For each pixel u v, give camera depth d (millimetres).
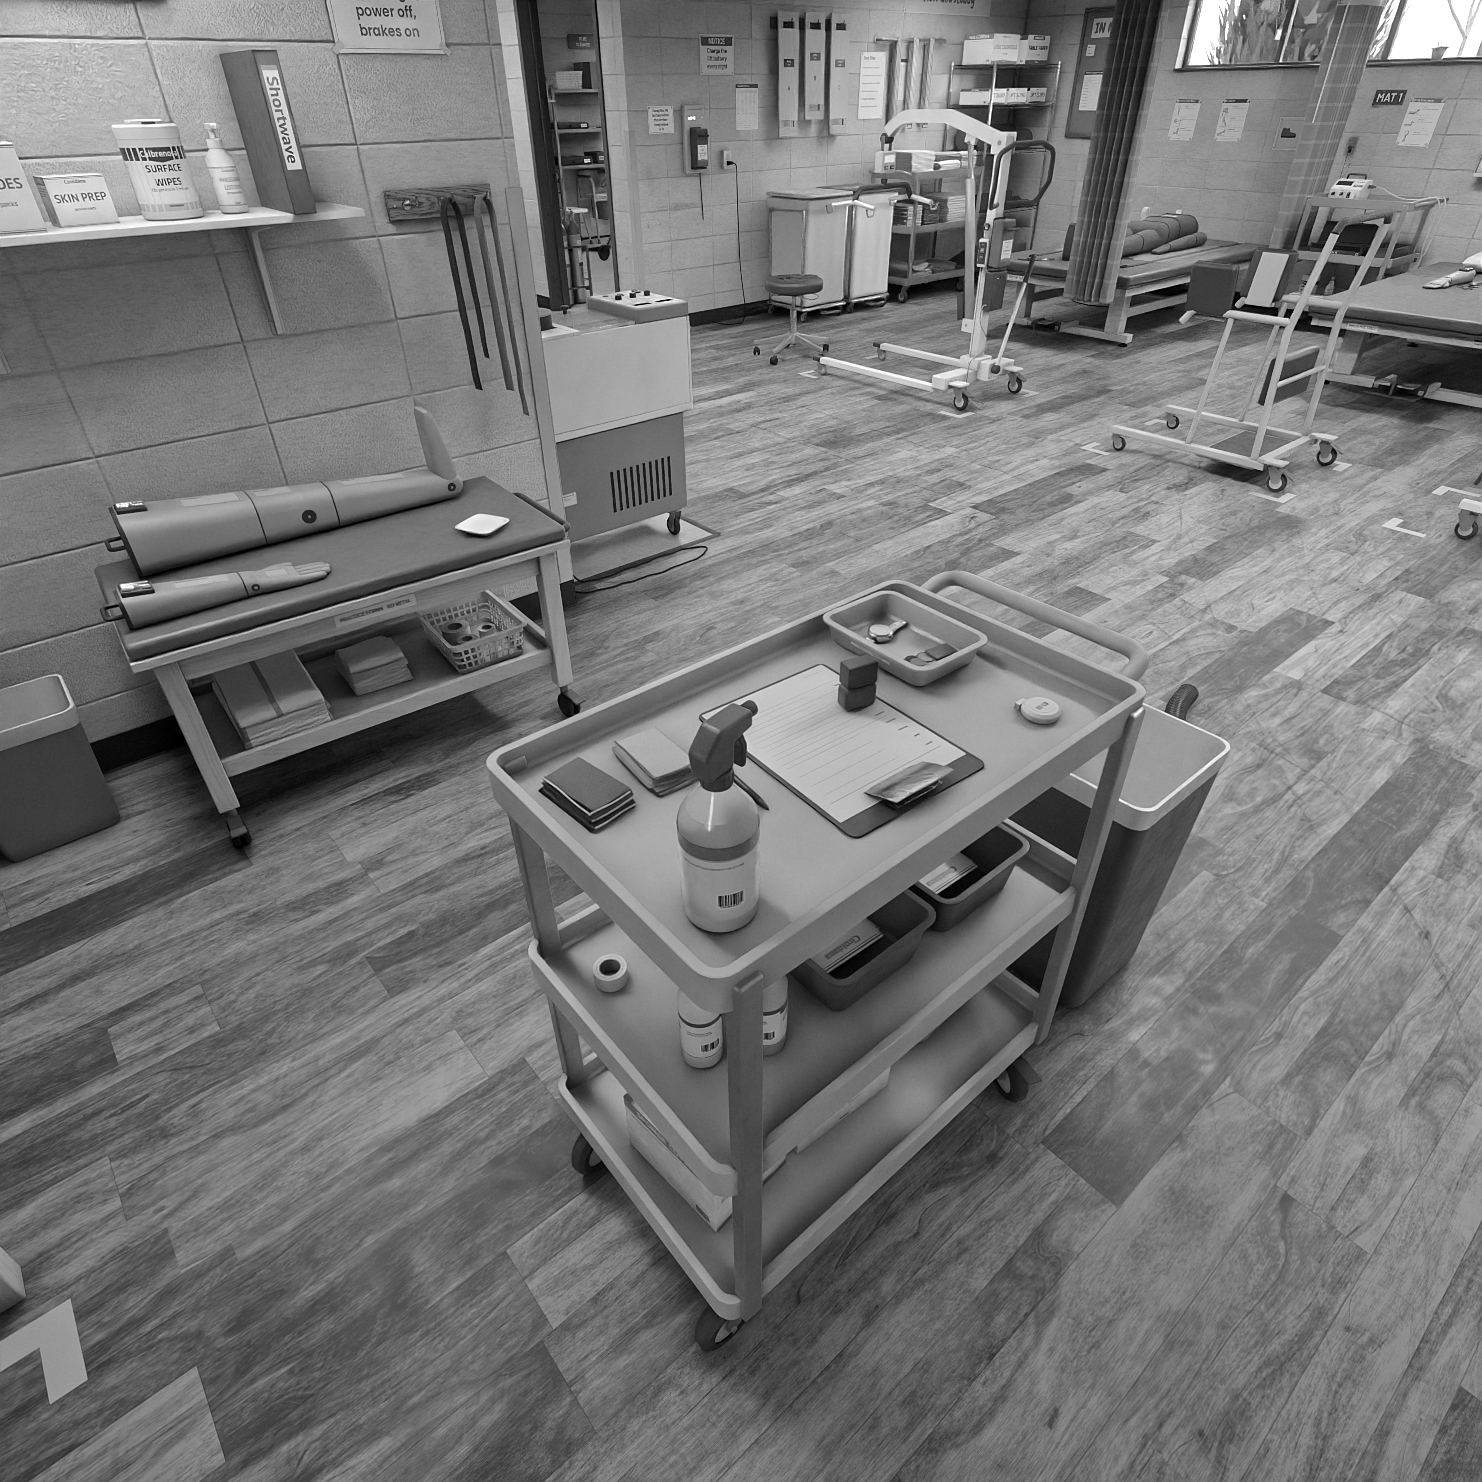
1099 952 1722
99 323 2083
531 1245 1472
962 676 1301
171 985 1913
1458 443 4679
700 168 6581
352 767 2528
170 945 2003
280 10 2047
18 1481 1228
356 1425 1275
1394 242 6171
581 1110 1443
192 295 2173
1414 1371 1313
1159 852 1646
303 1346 1357
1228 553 3614
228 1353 1350
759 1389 1305
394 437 2630
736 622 3192
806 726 1197
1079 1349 1341
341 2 2109
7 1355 1351
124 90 1939
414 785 2458
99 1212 1524
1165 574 3465
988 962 1261
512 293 2668
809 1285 1417
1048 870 1457
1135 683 1216
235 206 2032
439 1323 1380
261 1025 1827
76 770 2205
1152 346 6502
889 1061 1177
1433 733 2599
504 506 2506
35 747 2120
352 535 2352
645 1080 1116
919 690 1272
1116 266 5636
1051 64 7883
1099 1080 1704
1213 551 3631
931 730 1188
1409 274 5950
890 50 7308
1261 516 3919
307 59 2117
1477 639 3033
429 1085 1712
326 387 2454
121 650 2413
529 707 2765
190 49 1978
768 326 7210
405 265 2447
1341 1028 1791
